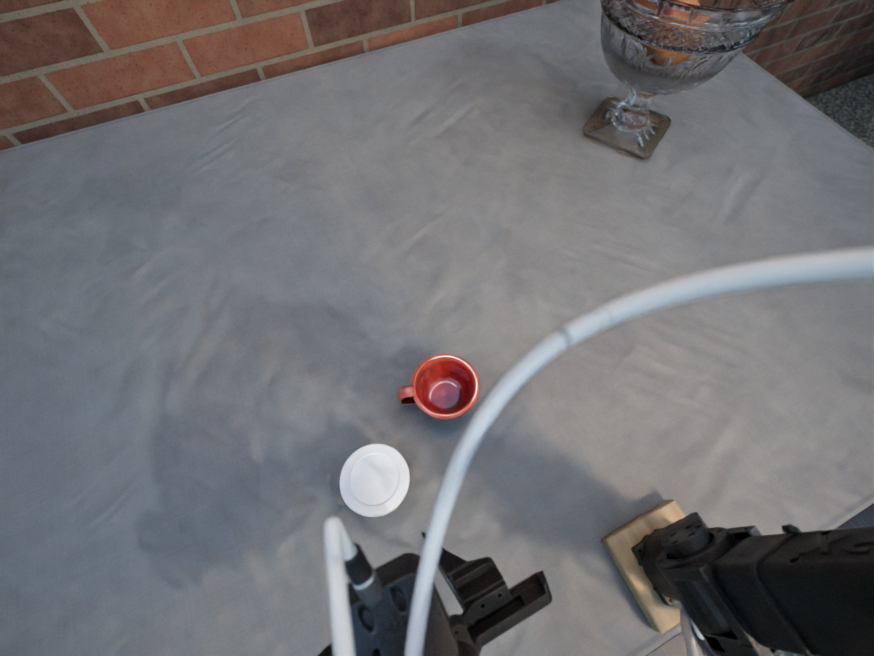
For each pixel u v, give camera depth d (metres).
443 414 0.443
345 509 0.441
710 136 0.705
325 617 0.398
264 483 0.452
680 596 0.303
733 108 0.738
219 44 0.753
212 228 0.611
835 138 0.704
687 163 0.676
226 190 0.645
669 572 0.304
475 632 0.254
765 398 0.498
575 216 0.624
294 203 0.634
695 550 0.303
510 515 0.439
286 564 0.418
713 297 0.561
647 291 0.118
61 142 0.692
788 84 1.762
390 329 0.537
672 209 0.631
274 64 0.820
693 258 0.590
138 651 0.385
